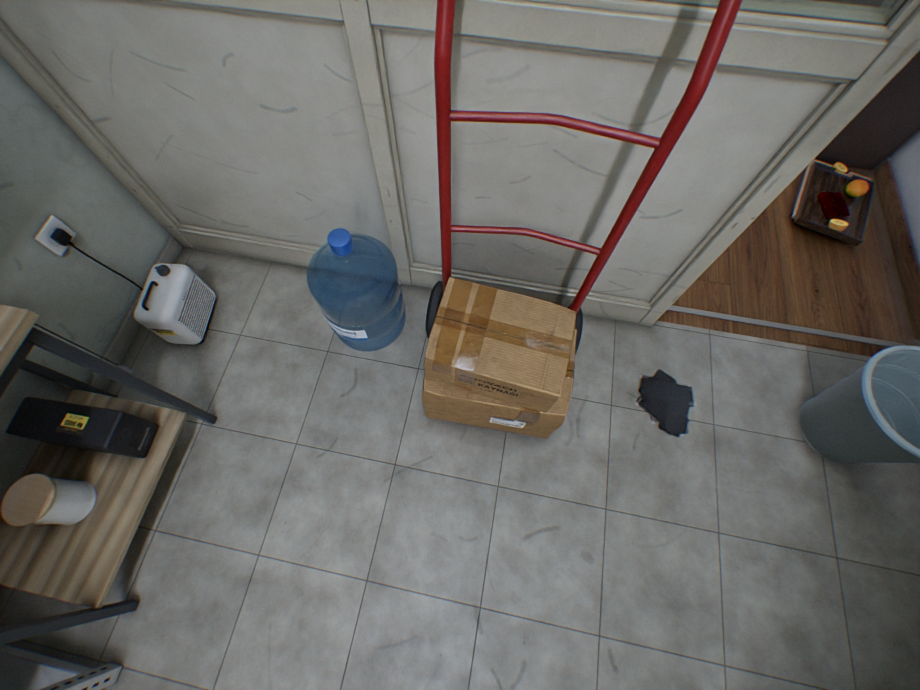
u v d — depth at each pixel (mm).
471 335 1027
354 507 1322
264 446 1400
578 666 1155
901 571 1236
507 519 1304
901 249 1638
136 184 1410
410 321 1577
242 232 1587
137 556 1275
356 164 1159
